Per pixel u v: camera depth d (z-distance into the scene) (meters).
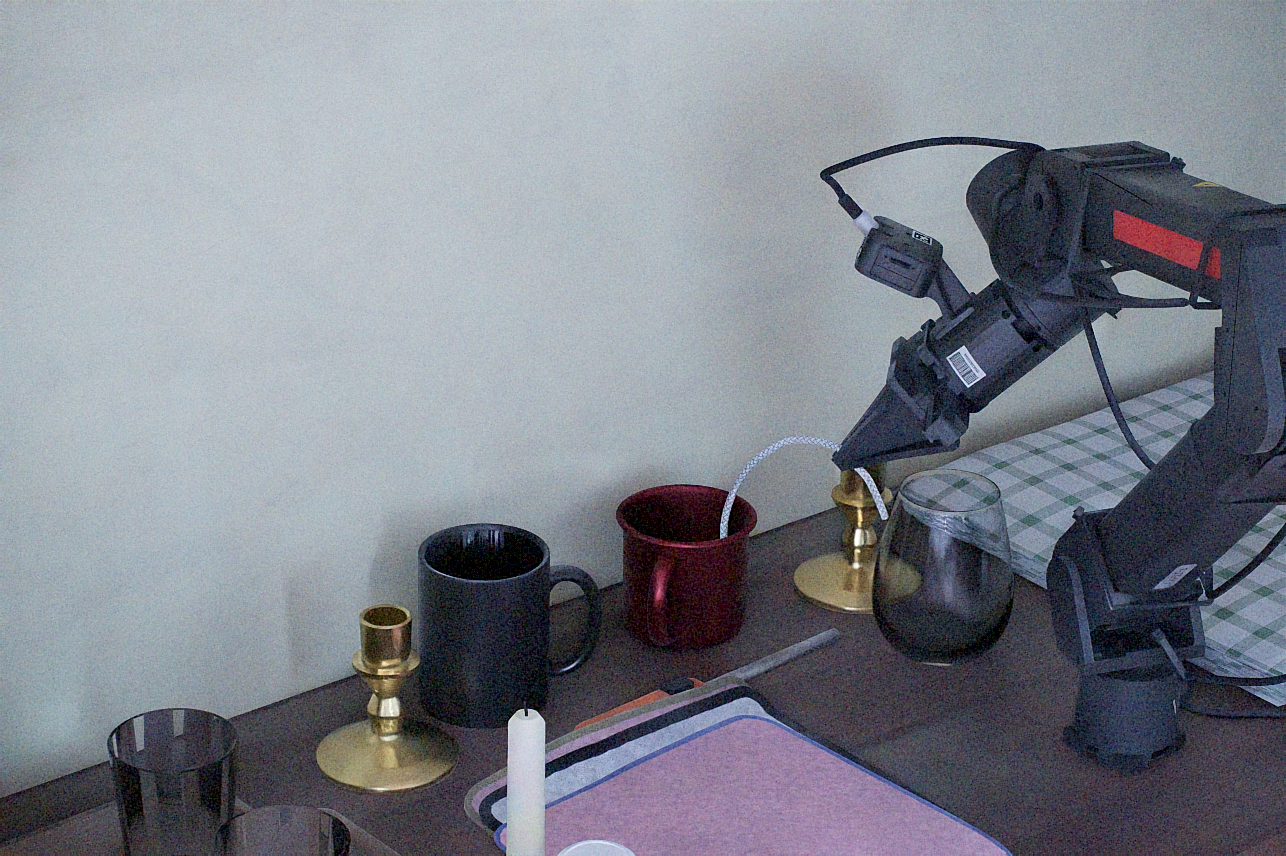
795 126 2.061
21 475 1.764
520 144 1.916
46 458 1.771
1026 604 2.077
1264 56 2.352
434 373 1.934
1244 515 1.742
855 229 2.131
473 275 1.927
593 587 1.925
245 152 1.787
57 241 1.727
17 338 1.732
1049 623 2.053
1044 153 1.845
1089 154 1.837
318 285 1.853
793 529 2.172
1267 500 1.719
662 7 1.952
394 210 1.871
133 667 1.861
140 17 1.713
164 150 1.752
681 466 2.101
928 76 2.126
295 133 1.805
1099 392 2.361
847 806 1.826
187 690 1.893
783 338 2.122
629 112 1.964
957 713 1.942
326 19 1.792
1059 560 1.867
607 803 1.824
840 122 2.087
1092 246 1.811
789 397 2.145
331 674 1.963
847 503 2.055
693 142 2.008
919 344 1.933
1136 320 2.360
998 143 1.908
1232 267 1.629
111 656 1.848
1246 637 1.999
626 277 2.010
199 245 1.789
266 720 1.914
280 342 1.849
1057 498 2.173
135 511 1.823
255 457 1.866
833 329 2.150
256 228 1.810
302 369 1.867
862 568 2.081
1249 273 1.614
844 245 2.129
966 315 1.911
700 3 1.971
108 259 1.752
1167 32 2.270
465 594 1.873
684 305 2.052
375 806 1.826
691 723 1.892
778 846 1.784
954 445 1.917
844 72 2.073
